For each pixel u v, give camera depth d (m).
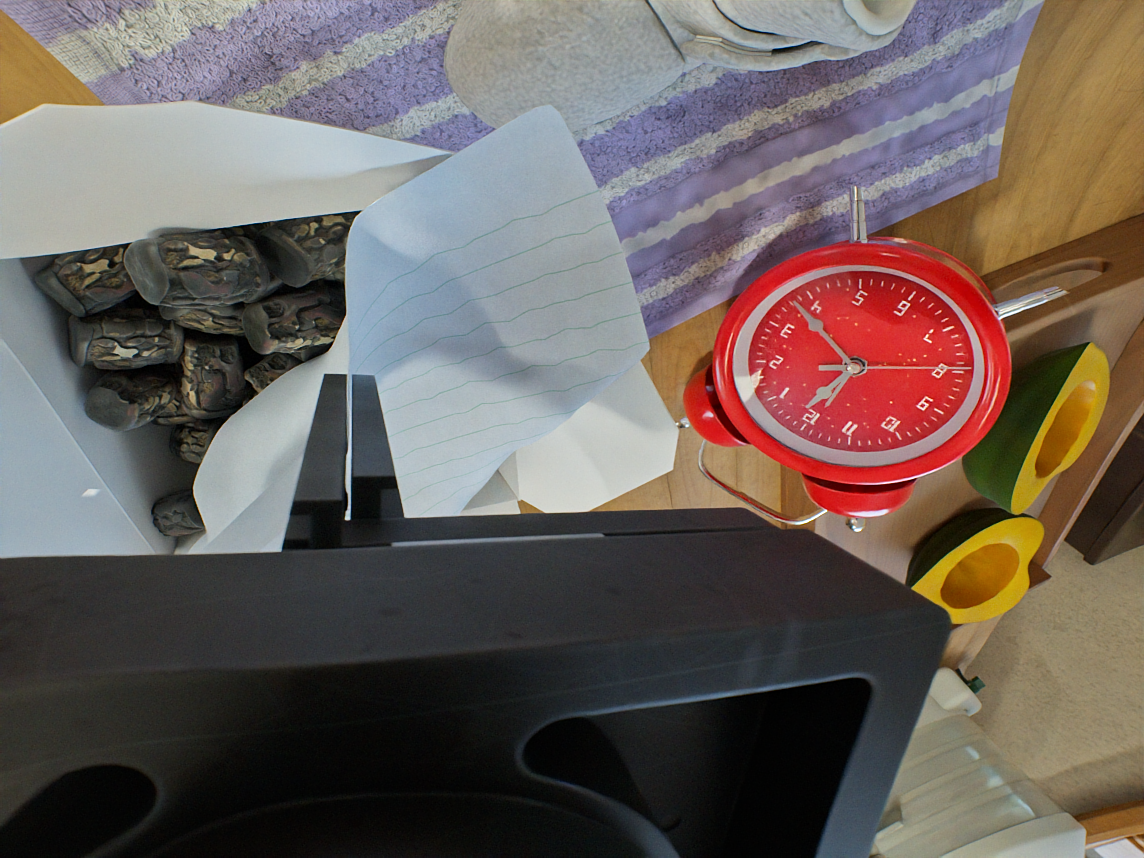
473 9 0.171
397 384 0.181
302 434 0.183
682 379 0.326
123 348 0.168
